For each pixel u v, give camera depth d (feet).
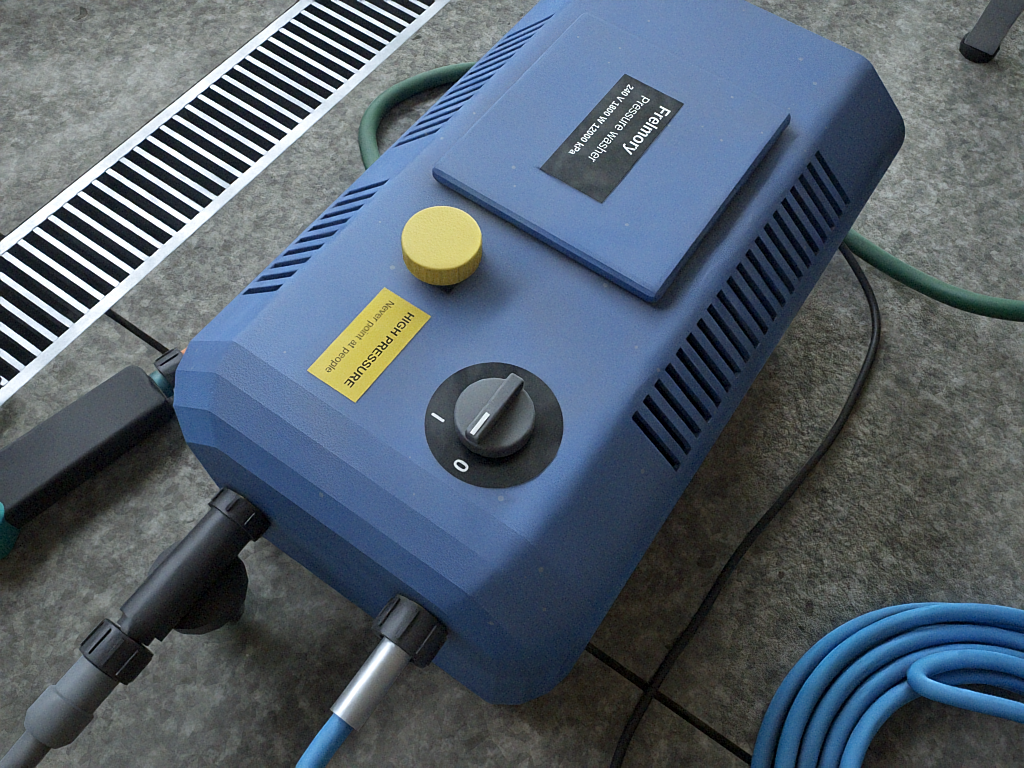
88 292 2.289
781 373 2.256
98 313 2.257
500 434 1.289
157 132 2.567
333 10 2.881
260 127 2.647
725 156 1.569
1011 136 2.684
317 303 1.429
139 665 1.536
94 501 2.019
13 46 2.686
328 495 1.324
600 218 1.491
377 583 1.474
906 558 2.036
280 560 1.972
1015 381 2.274
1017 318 2.119
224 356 1.390
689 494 2.088
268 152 2.535
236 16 2.791
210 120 2.585
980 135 2.681
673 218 1.497
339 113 2.616
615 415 1.360
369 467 1.309
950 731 1.860
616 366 1.397
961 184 2.585
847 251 2.371
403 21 2.818
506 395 1.290
